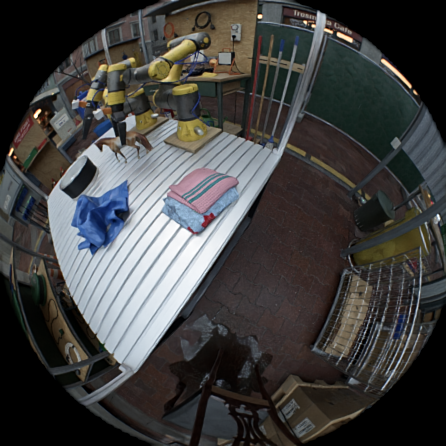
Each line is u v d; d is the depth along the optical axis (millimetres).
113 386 90
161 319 249
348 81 901
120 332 220
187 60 867
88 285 258
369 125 1252
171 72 279
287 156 1551
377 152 1489
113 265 290
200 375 651
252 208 825
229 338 798
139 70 187
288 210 1224
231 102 2316
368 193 1410
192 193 321
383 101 682
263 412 257
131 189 390
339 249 1072
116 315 238
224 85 805
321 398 290
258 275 992
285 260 1038
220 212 346
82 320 628
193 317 855
